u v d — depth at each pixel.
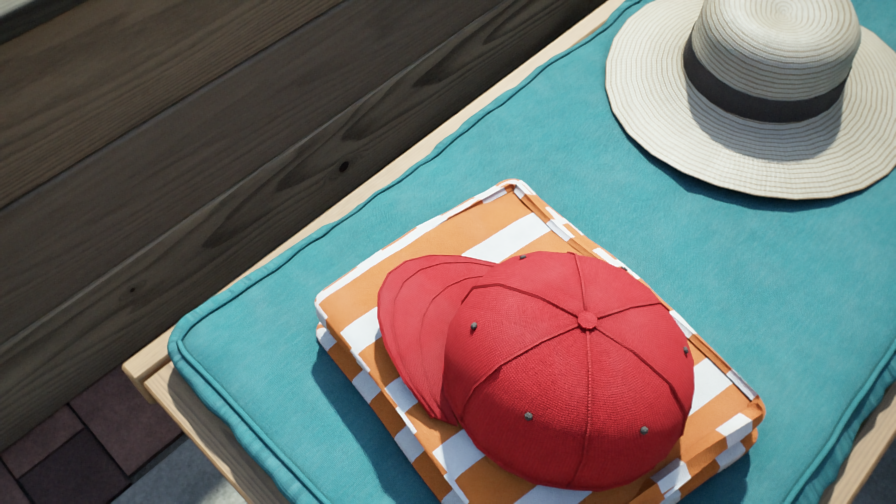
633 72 0.937
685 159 0.848
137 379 0.777
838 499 0.680
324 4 0.994
